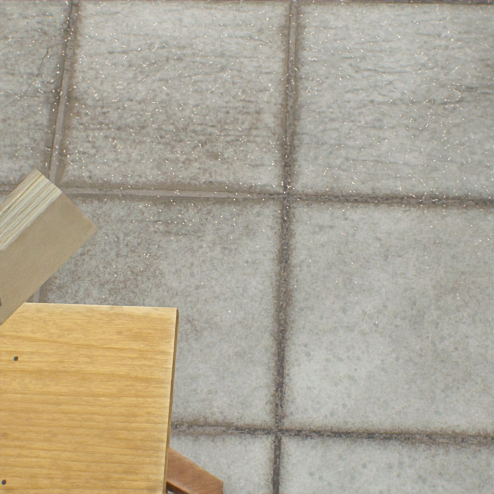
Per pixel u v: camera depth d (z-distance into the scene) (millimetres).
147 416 887
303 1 1961
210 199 1813
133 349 910
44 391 898
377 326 1718
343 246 1773
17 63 1928
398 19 1940
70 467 873
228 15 1954
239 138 1856
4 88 1909
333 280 1750
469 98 1873
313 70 1904
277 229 1788
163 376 900
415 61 1905
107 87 1904
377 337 1711
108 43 1939
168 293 1750
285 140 1852
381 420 1659
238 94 1890
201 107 1882
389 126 1856
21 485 868
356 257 1765
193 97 1890
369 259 1763
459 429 1650
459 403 1666
